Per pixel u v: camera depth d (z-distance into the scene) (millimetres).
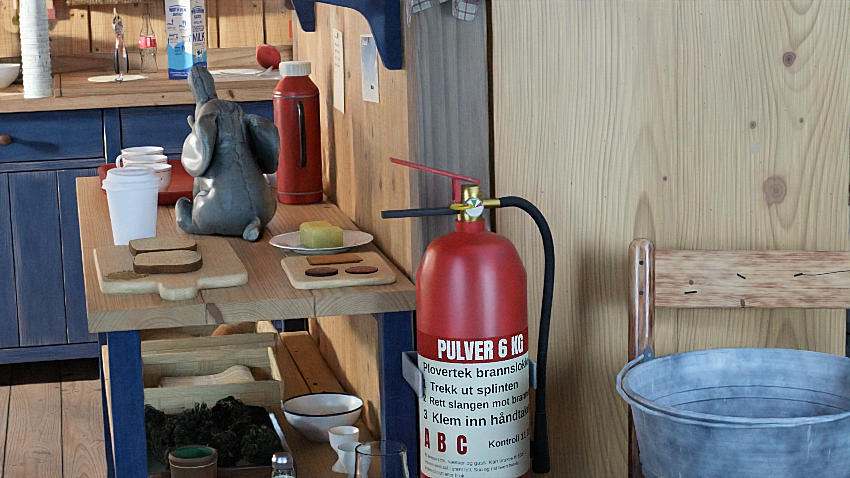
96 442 4464
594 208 2526
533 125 2486
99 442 4463
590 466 2594
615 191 2528
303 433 2924
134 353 2437
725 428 1992
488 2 2460
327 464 2815
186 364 3271
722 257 2394
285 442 2801
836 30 2554
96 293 2508
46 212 4917
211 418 2912
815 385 2251
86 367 5208
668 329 2581
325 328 3464
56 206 4919
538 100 2481
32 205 4905
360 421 3046
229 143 2908
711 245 2572
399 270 2617
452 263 2327
